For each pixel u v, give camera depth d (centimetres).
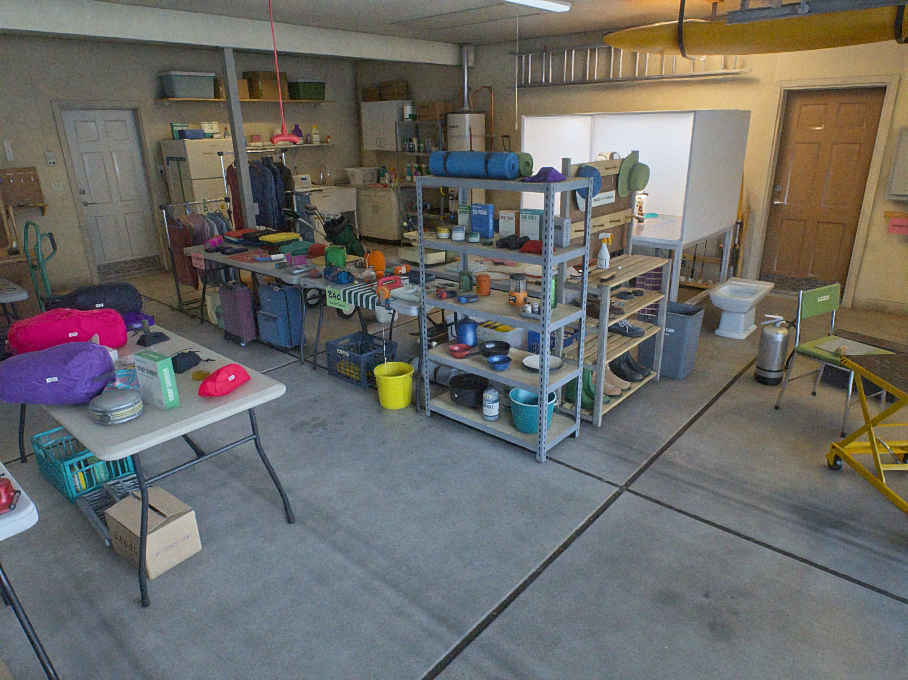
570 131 622.0
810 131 574.6
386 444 352.1
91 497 299.6
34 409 405.5
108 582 249.4
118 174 733.5
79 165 699.8
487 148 818.5
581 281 327.0
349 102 952.9
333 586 244.7
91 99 685.4
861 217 556.2
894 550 258.4
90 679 205.5
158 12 496.7
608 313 343.7
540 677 202.9
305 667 208.4
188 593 242.6
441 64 756.7
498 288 410.9
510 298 337.1
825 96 559.3
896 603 230.4
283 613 231.7
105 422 220.4
